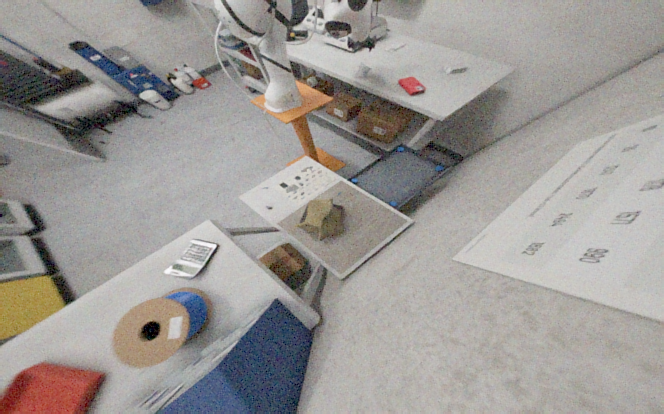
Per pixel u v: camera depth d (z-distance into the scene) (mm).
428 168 815
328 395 218
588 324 126
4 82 1287
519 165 497
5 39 1303
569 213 224
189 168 1670
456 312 205
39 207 1593
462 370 150
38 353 406
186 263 454
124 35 1613
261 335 298
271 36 510
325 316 438
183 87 2016
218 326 406
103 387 374
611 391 97
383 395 175
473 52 862
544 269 180
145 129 1920
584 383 105
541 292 165
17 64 1256
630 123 320
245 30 452
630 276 132
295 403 234
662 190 173
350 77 810
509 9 687
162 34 1748
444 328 197
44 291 1172
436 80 768
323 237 572
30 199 1635
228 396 203
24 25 1302
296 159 1623
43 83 1447
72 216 1535
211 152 1733
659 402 86
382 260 534
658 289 117
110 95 1685
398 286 340
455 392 140
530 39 720
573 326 130
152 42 1752
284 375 260
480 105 1050
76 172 1733
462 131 1274
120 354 340
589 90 742
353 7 477
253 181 1569
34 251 1334
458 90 735
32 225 1430
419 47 872
